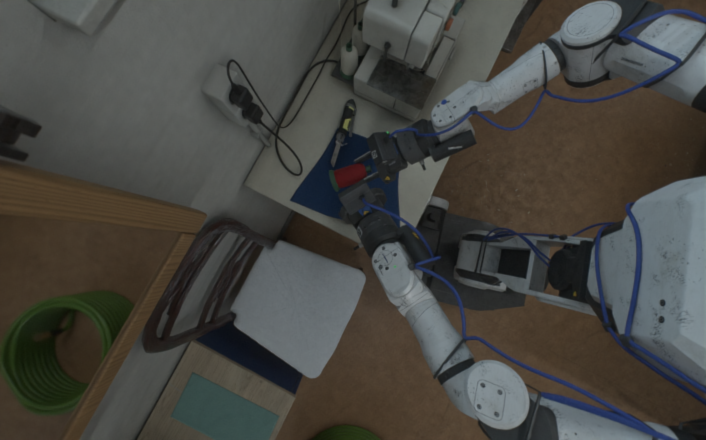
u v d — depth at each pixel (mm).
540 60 526
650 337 364
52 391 366
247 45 618
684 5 1814
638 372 1542
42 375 339
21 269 261
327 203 883
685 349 326
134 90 431
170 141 543
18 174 220
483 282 938
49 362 340
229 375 1067
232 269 999
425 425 1508
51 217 258
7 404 313
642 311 385
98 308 373
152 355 873
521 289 757
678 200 367
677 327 332
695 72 389
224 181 791
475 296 1425
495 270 910
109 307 391
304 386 1531
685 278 336
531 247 749
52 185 246
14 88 307
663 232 379
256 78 705
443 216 1456
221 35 538
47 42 314
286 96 897
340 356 1550
